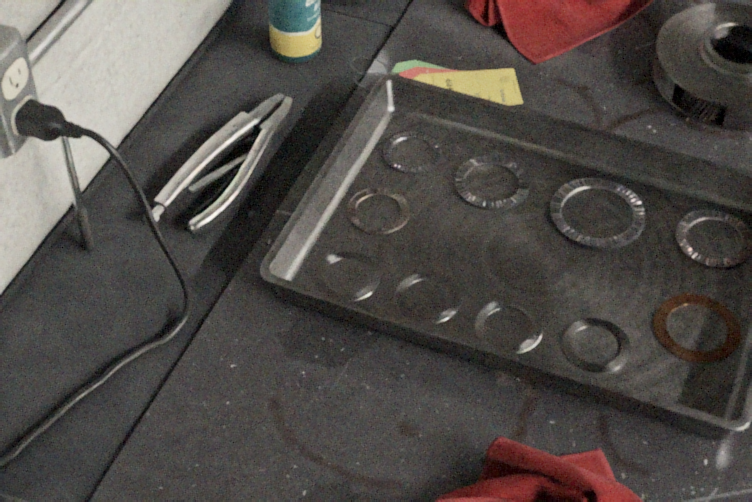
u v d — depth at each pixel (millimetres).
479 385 1166
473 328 1204
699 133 1388
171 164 1358
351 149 1330
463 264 1257
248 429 1133
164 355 1191
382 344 1196
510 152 1361
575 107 1415
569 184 1325
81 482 1100
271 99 1404
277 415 1143
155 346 1191
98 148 1328
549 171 1343
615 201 1314
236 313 1220
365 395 1158
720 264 1254
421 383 1167
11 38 1049
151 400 1157
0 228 1197
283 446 1122
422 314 1215
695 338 1197
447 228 1288
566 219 1297
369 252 1267
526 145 1365
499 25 1510
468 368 1178
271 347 1194
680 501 1086
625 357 1180
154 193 1329
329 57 1475
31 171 1219
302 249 1263
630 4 1534
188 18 1434
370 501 1085
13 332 1208
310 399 1155
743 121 1382
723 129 1393
